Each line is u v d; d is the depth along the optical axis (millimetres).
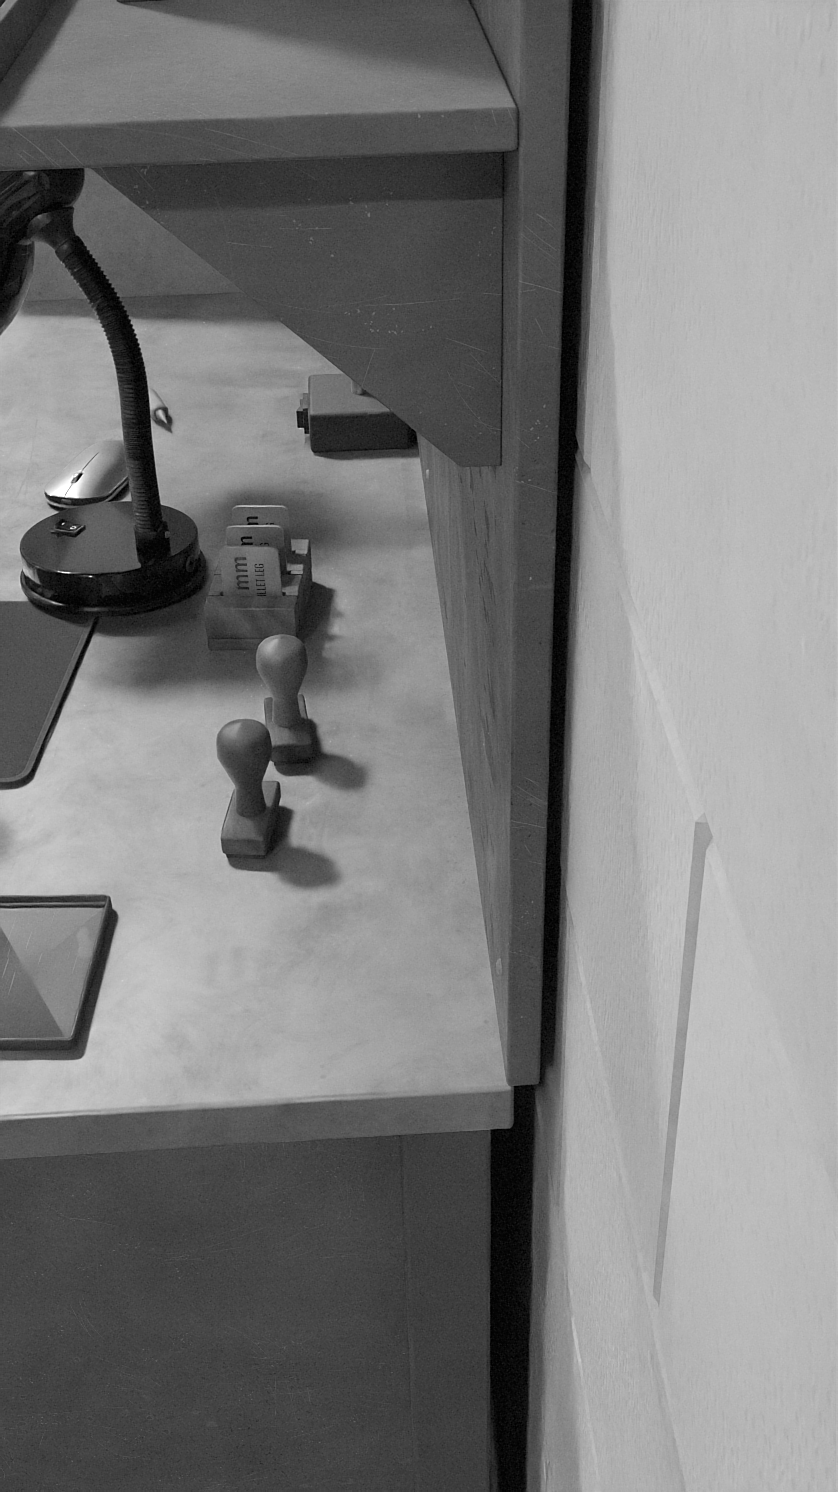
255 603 1079
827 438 283
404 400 609
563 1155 760
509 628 628
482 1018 800
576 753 635
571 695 641
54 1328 934
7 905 875
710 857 401
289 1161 864
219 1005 812
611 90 483
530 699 635
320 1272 918
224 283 1681
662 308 423
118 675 1072
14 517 1269
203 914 870
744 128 329
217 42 596
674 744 440
